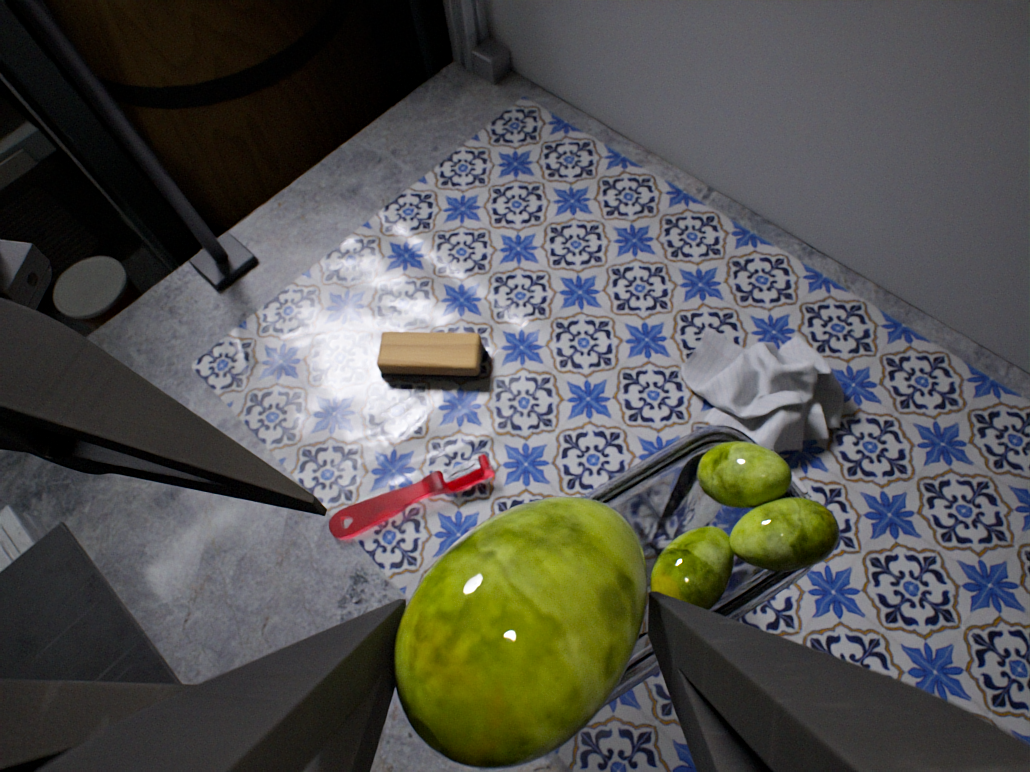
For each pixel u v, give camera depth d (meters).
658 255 0.794
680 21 0.698
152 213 0.958
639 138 0.866
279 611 0.643
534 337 0.756
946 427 0.674
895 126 0.612
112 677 0.583
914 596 0.604
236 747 0.074
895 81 0.584
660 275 0.781
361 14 1.318
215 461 0.131
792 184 0.741
